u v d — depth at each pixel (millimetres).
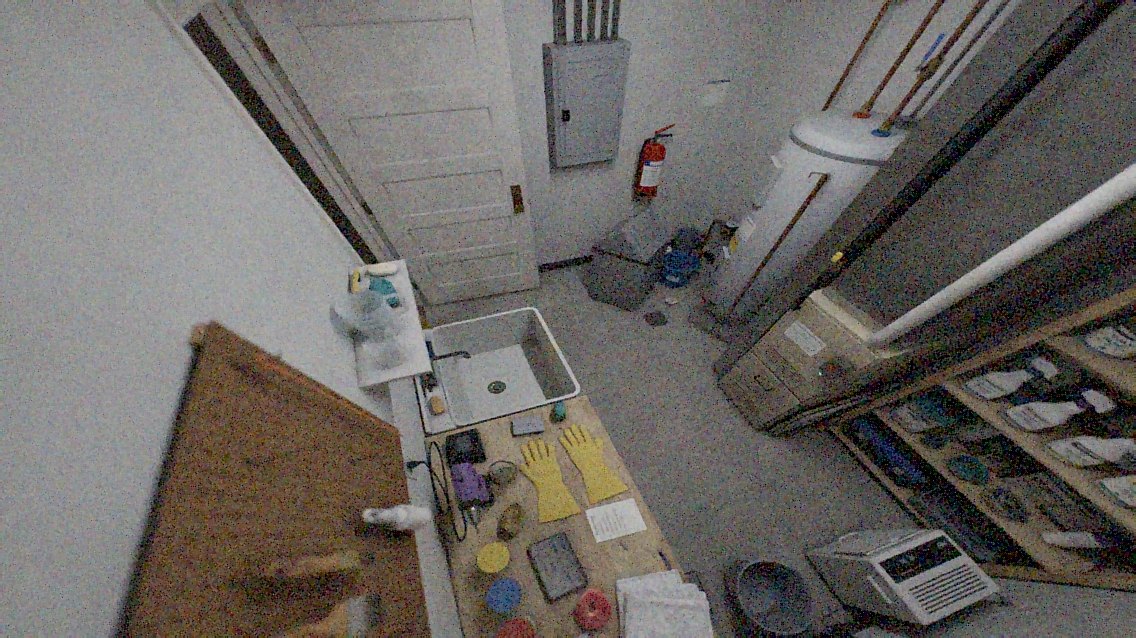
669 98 2105
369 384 920
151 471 360
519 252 2564
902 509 1884
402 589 687
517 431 1263
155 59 635
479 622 945
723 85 2131
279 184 941
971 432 1619
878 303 1281
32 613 249
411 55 1457
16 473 268
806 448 2097
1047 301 1322
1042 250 830
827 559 1588
